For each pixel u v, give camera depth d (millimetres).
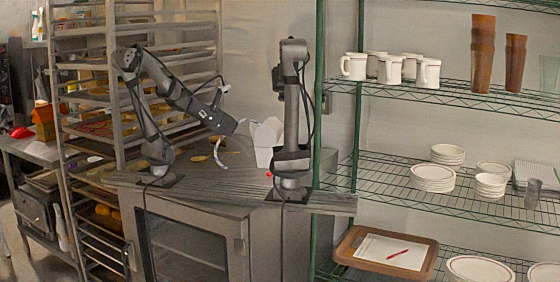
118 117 1557
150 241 1391
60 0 2785
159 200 1420
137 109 1301
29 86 3311
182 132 2087
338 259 1623
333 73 1871
